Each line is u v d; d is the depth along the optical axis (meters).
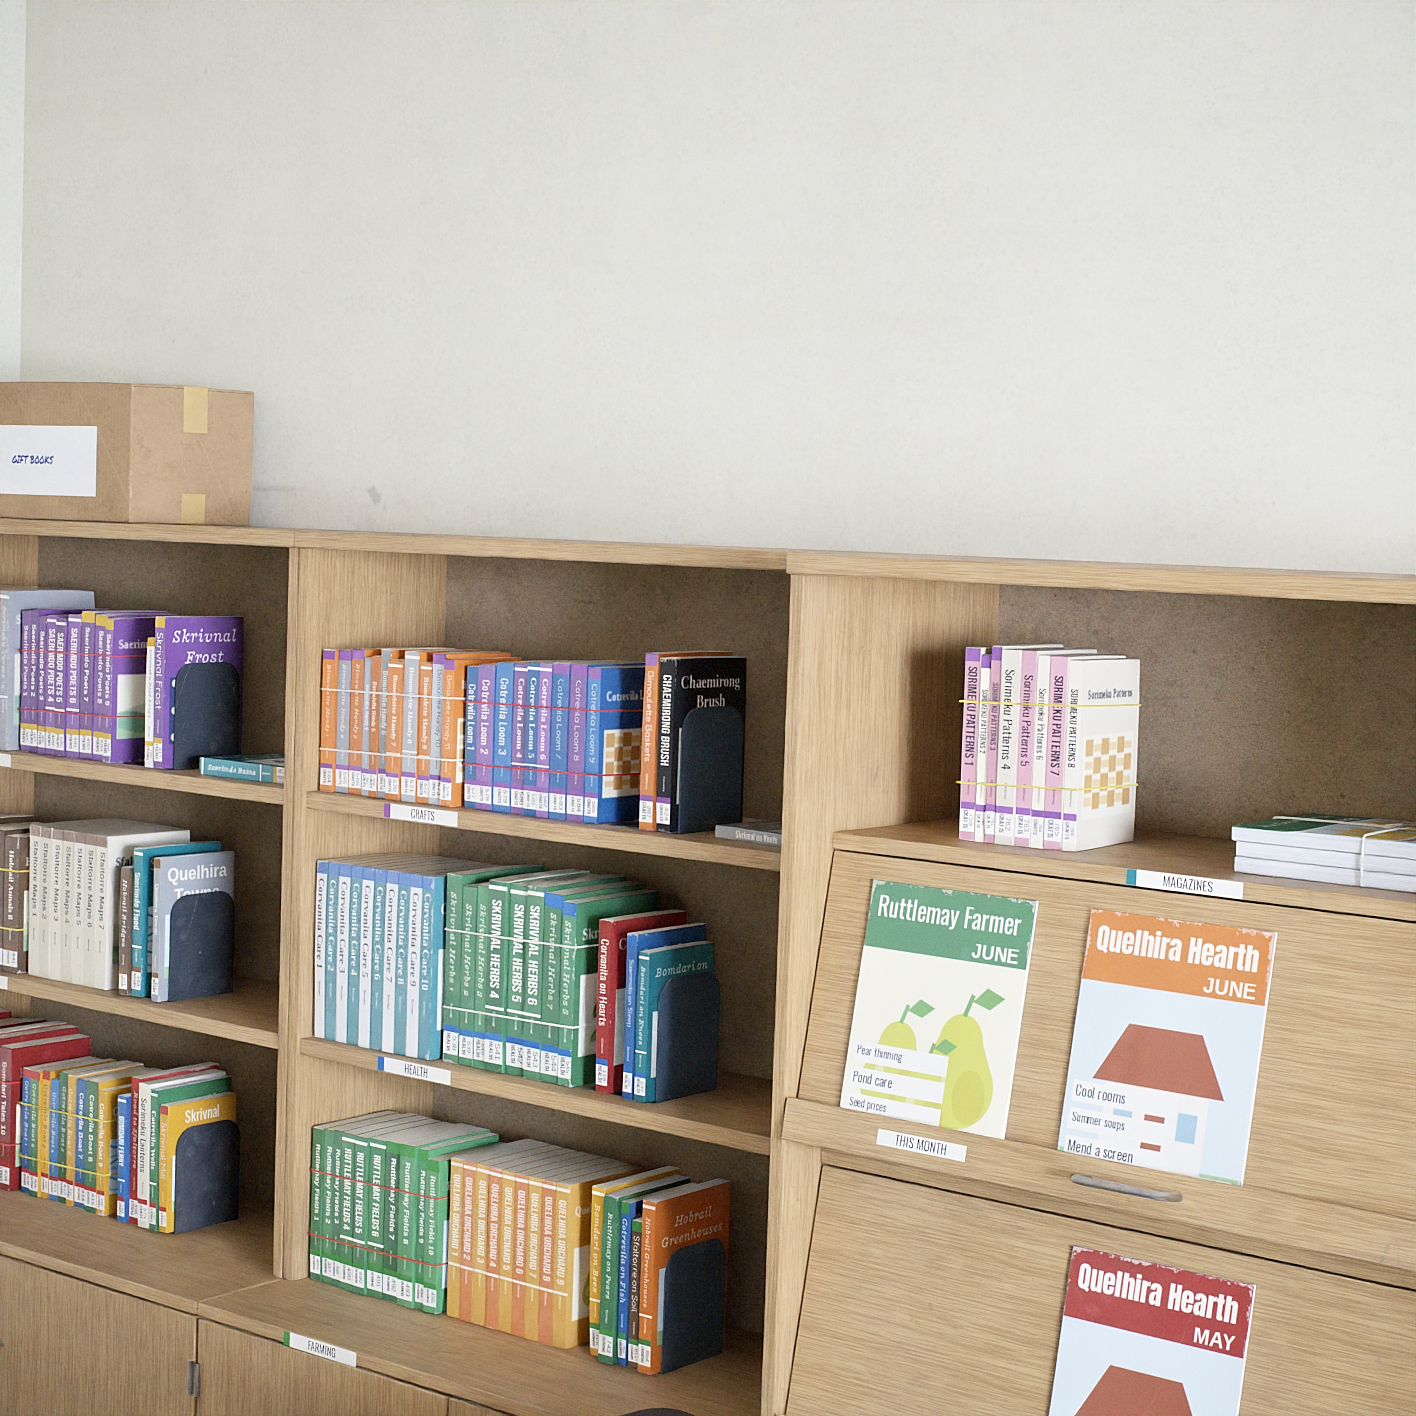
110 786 4.208
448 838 3.757
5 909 3.996
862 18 3.304
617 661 3.378
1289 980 2.602
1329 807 2.932
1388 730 2.886
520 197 3.663
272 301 3.974
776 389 3.406
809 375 3.373
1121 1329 2.719
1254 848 2.698
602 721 3.288
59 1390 3.682
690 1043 3.302
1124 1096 2.684
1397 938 2.543
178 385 3.834
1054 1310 2.774
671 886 3.511
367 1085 3.691
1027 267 3.171
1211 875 2.684
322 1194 3.599
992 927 2.807
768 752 3.405
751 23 3.410
